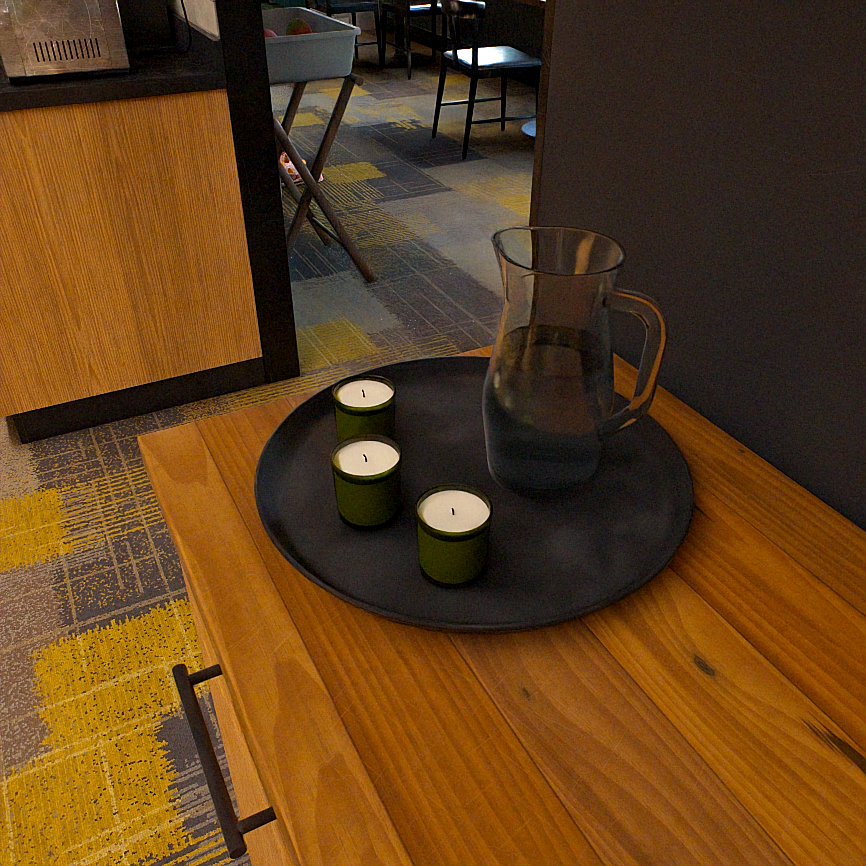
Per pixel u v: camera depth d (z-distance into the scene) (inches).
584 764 19.07
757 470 28.17
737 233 27.67
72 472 85.45
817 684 20.94
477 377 32.62
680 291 30.86
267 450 27.64
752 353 28.48
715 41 26.43
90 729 60.49
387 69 244.28
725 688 20.82
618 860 17.28
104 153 78.04
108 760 58.43
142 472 85.47
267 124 83.60
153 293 87.24
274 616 22.73
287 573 24.09
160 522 79.10
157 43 89.56
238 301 92.21
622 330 34.61
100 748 59.21
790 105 24.59
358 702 20.44
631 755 19.27
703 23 26.67
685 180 29.15
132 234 83.08
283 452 28.31
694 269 29.90
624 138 31.41
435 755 19.25
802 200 25.07
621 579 23.65
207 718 61.23
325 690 20.73
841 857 17.37
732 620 22.66
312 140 184.17
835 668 21.35
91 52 74.88
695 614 22.84
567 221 36.07
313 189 111.31
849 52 22.53
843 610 22.98
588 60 32.08
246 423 30.42
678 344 31.73
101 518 79.56
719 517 26.17
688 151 28.67
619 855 17.36
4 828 54.44
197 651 66.35
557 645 21.92
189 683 26.18
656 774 18.88
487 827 17.84
